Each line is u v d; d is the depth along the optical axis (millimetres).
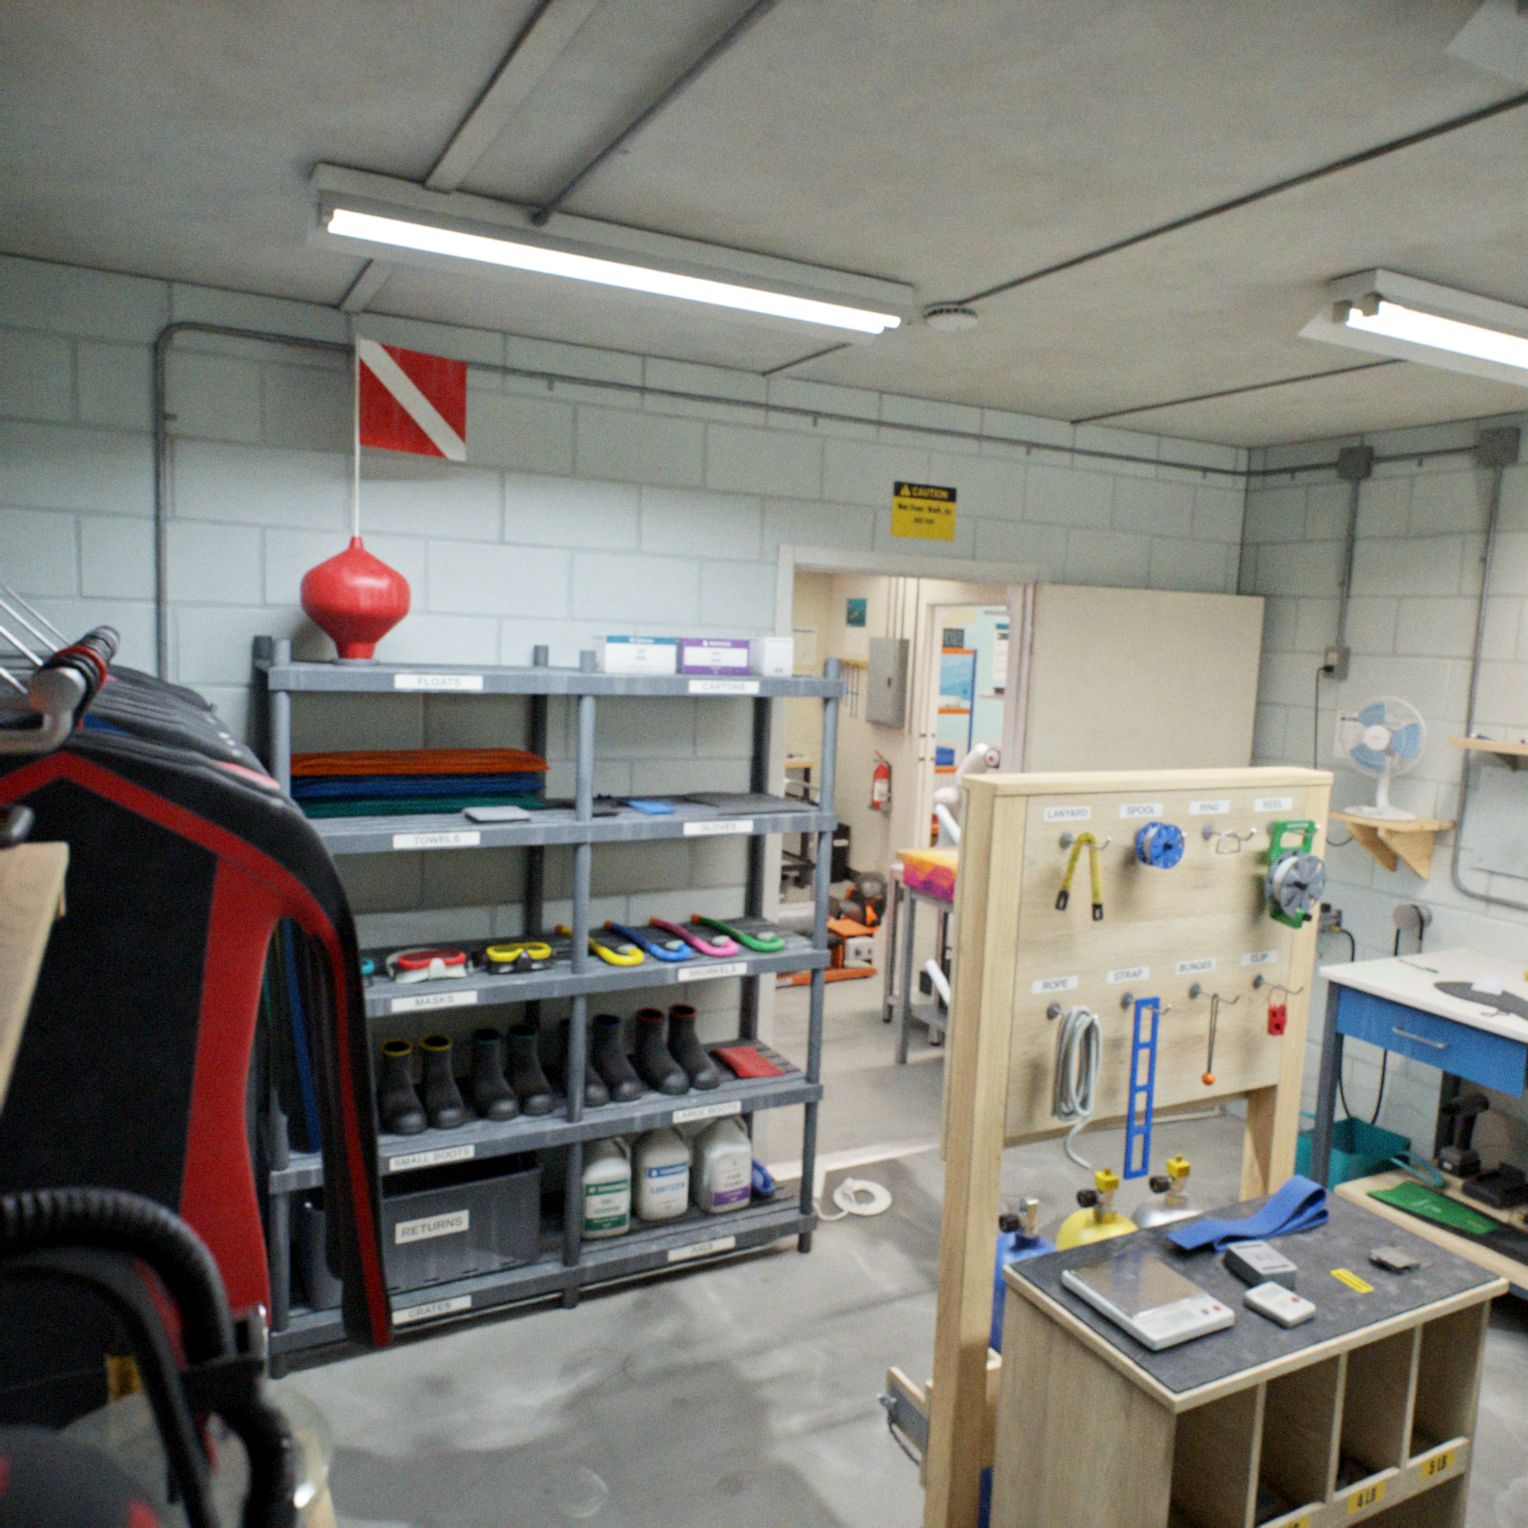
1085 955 2085
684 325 3061
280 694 2665
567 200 2092
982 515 4045
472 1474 2559
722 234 2335
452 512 3228
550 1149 3582
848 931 6324
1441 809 3933
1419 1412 2133
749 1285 3336
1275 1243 2094
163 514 2891
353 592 2805
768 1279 3371
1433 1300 1934
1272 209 2075
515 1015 3480
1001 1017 2012
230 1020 1295
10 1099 1205
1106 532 4311
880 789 8199
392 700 3212
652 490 3486
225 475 2962
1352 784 4221
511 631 3341
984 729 9754
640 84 1699
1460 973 3556
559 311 2977
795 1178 3995
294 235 2464
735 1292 3298
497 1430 2700
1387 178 1919
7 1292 1232
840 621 8828
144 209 2344
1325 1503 1882
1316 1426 1894
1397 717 3840
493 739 3354
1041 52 1556
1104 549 4315
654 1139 3443
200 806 1251
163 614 2915
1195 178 1952
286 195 2226
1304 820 2224
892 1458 2666
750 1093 3373
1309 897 2223
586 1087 3239
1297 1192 2160
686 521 3547
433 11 1520
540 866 3412
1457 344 2616
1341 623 4230
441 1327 3078
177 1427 639
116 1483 472
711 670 3263
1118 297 2644
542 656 3341
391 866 3264
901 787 8143
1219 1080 2285
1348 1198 3584
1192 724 4408
